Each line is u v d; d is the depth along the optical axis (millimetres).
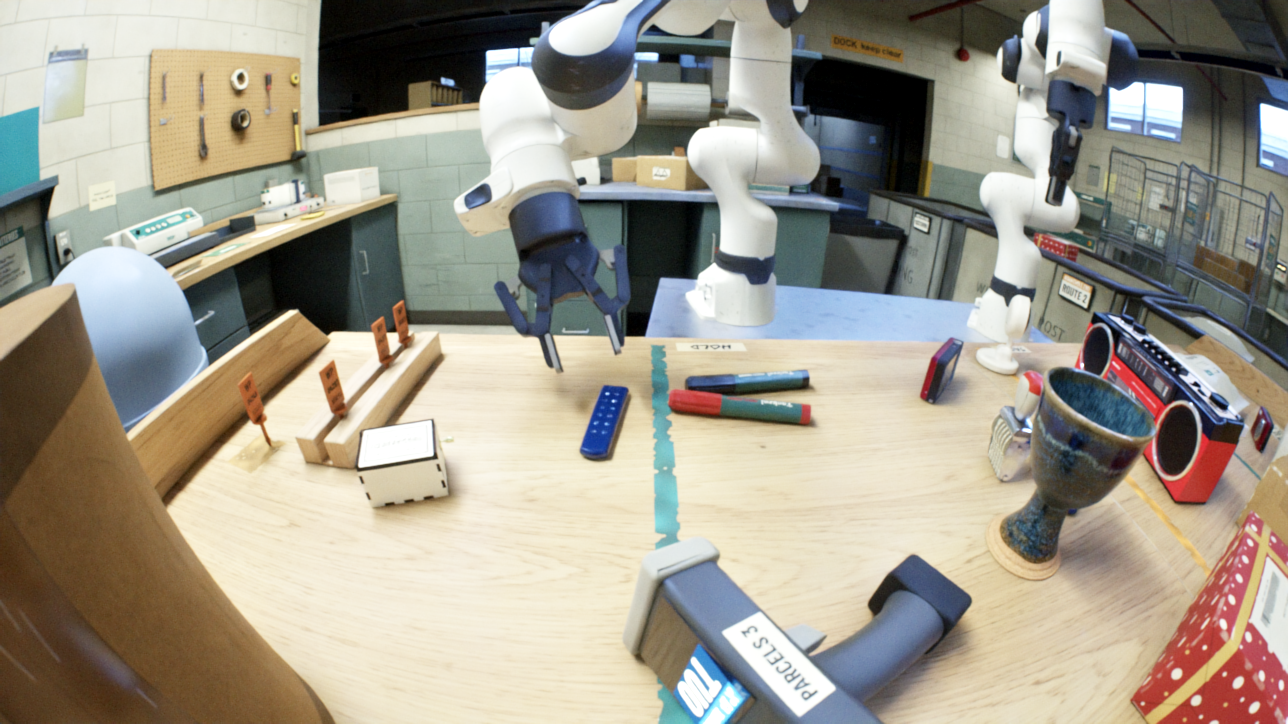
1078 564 232
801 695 137
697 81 4611
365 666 190
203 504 268
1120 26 2293
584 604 256
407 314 2779
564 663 216
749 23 650
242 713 78
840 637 227
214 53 1294
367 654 198
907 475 364
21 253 476
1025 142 750
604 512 333
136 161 1023
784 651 158
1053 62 369
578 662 217
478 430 420
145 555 70
